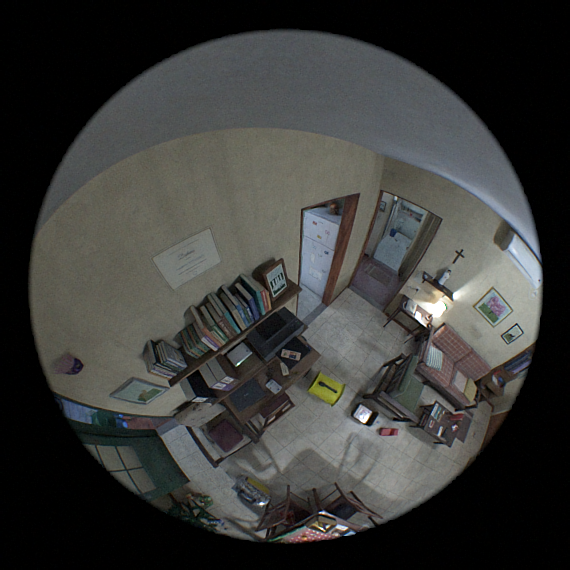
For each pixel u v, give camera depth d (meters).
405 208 4.563
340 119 0.263
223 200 0.544
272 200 0.714
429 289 1.714
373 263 3.732
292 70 0.061
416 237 2.652
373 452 1.115
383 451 1.083
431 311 1.807
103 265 0.296
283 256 1.051
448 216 1.052
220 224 0.601
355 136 0.491
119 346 0.450
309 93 0.126
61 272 0.143
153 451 0.787
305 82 0.089
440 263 1.415
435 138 0.137
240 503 0.606
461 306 1.307
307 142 0.598
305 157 0.660
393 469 0.797
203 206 0.500
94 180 0.143
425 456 0.733
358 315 2.725
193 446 1.205
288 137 0.521
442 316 1.650
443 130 0.083
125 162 0.197
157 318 0.587
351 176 1.043
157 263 0.478
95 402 0.309
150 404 0.778
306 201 0.885
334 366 2.134
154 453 0.767
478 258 0.894
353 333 2.489
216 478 0.888
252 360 1.174
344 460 1.120
